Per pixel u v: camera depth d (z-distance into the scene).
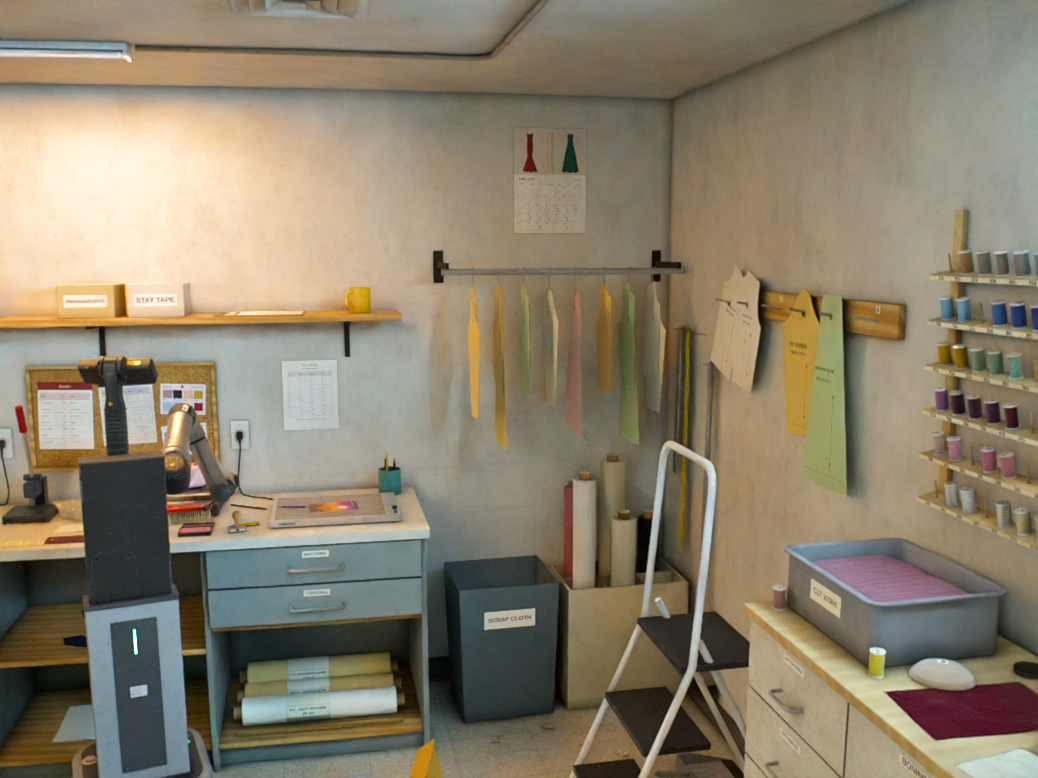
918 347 2.423
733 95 3.450
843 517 2.804
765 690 2.239
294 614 3.386
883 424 2.588
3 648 3.352
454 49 3.014
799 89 2.976
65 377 3.707
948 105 2.269
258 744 3.457
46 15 2.505
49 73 3.339
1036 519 1.922
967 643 1.974
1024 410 2.054
